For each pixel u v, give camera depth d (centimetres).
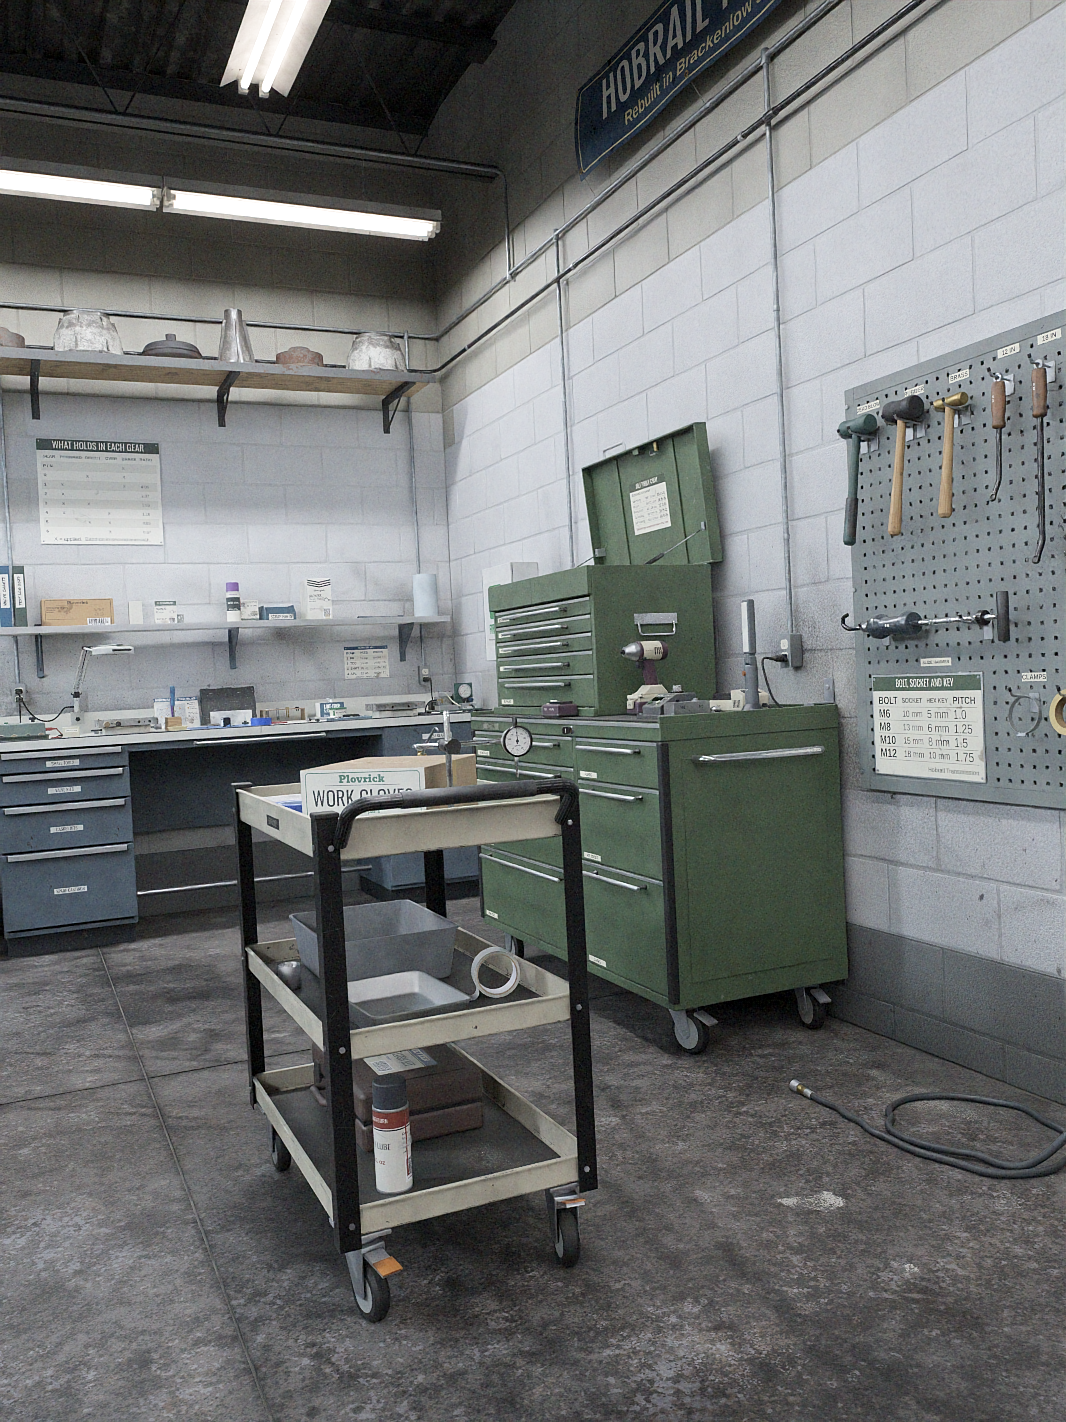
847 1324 192.5
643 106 415.2
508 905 425.7
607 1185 248.9
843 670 344.5
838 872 343.7
